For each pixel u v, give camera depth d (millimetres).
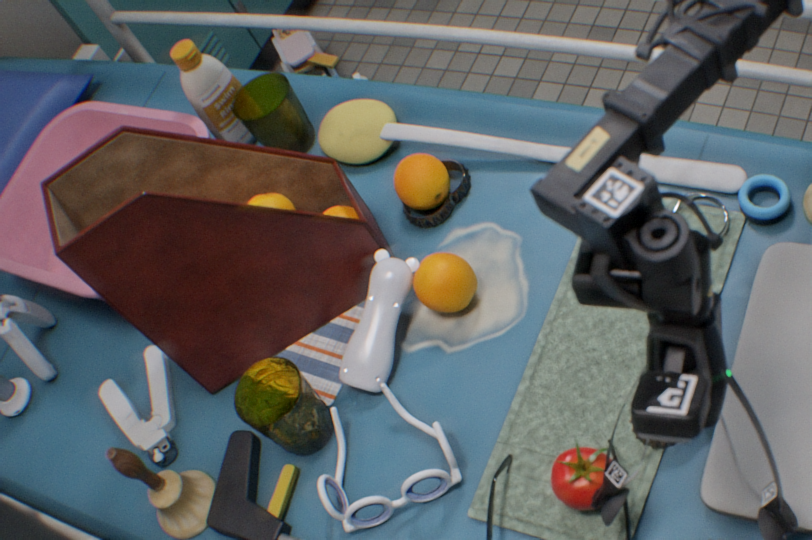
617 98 810
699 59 814
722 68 837
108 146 1042
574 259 1219
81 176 1053
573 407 1144
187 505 1175
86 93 1583
